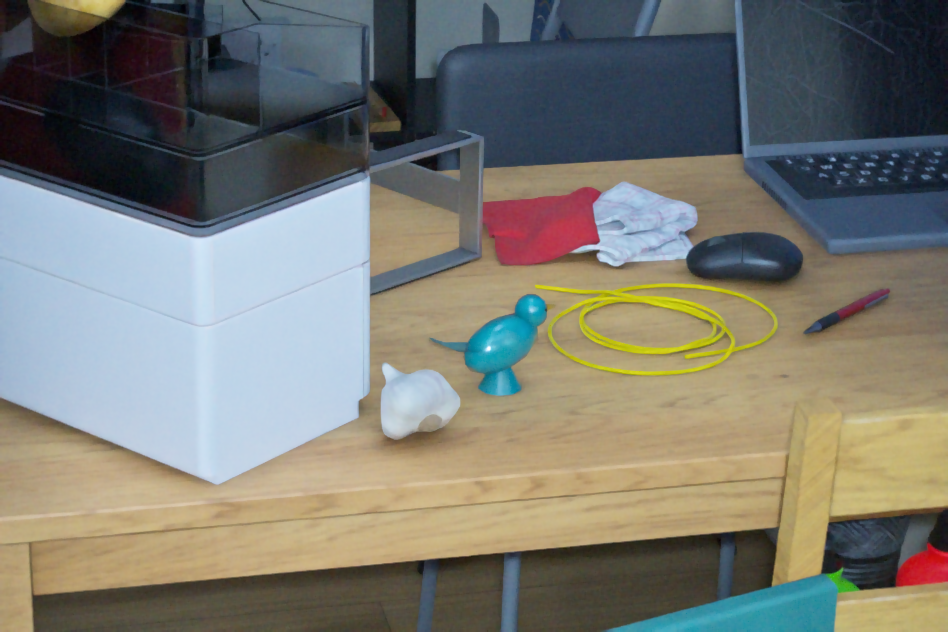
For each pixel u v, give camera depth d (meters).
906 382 2.049
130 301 1.826
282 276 1.838
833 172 2.120
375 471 1.868
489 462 1.887
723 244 2.265
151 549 1.871
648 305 2.206
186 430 1.829
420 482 1.852
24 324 1.919
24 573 1.840
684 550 3.358
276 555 1.898
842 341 2.133
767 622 1.422
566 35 4.049
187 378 1.810
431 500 1.858
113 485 1.837
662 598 3.226
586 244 2.303
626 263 2.307
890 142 2.188
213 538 1.880
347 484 1.846
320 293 1.881
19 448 1.895
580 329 2.148
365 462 1.883
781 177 2.109
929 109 2.195
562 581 3.266
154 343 1.823
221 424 1.825
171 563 1.880
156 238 1.785
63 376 1.907
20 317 1.920
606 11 3.175
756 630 1.420
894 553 2.083
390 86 4.081
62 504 1.805
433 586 2.995
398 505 1.853
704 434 1.943
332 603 3.198
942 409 1.662
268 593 3.220
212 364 1.800
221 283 1.784
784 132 2.165
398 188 2.365
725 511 1.977
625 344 2.108
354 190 1.882
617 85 2.774
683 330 2.150
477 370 1.996
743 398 2.012
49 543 1.849
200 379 1.803
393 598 3.213
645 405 1.995
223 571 1.893
